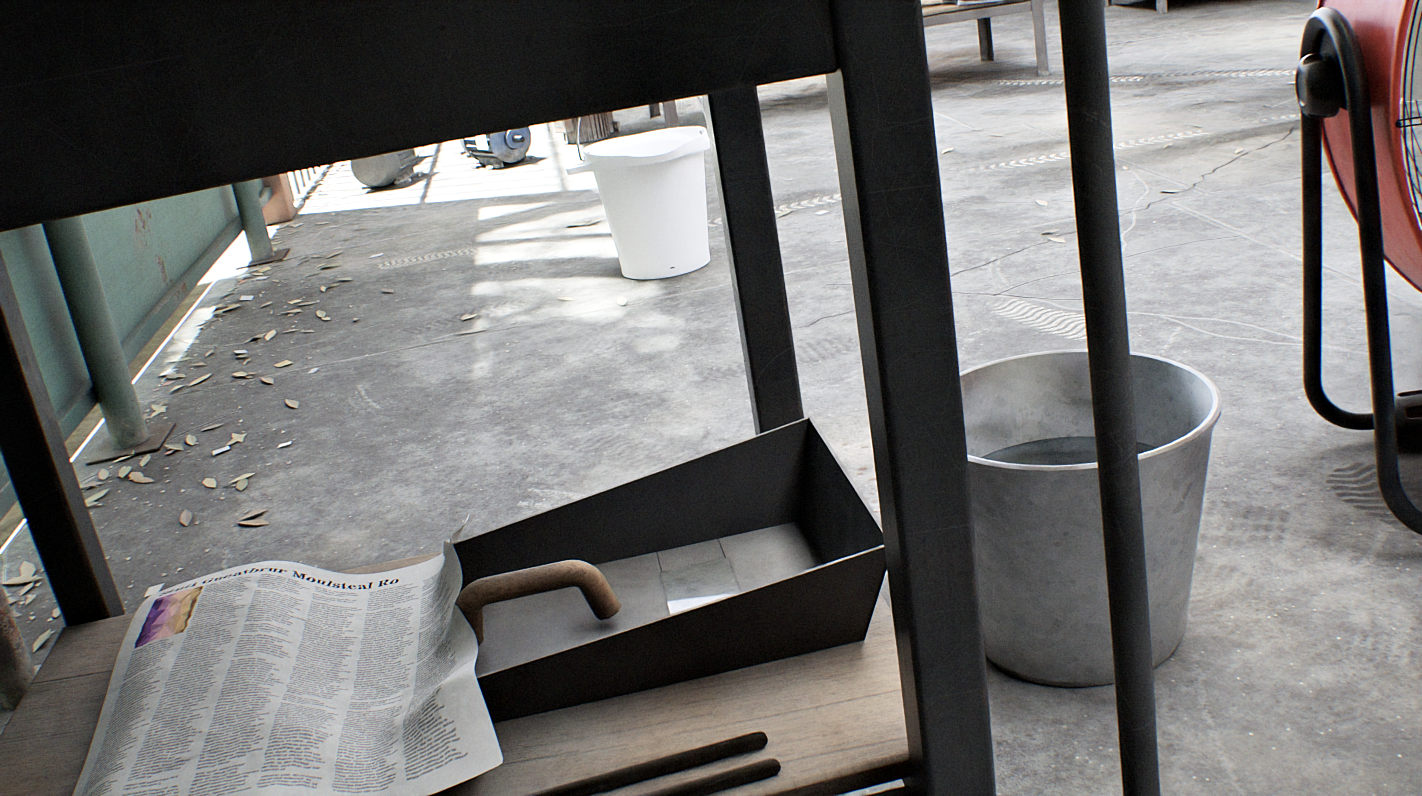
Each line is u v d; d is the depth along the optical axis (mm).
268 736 793
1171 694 1051
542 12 544
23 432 1001
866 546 873
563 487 1629
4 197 525
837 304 2169
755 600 828
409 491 1688
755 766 745
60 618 1474
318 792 747
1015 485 1000
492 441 1813
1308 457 1404
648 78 561
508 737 823
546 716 840
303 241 3356
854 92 575
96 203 533
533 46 548
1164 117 3240
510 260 2799
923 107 583
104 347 1945
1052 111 3515
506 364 2127
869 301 613
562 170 3736
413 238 3170
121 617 1056
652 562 1015
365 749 803
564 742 810
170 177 536
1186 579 1074
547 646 917
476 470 1722
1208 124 3093
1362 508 1281
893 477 642
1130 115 3321
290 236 3449
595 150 2528
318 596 1014
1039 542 1017
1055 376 1205
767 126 3923
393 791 757
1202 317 1862
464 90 548
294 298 2780
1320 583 1167
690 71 564
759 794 738
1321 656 1063
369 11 530
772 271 1077
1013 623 1075
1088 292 361
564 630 935
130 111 524
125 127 526
